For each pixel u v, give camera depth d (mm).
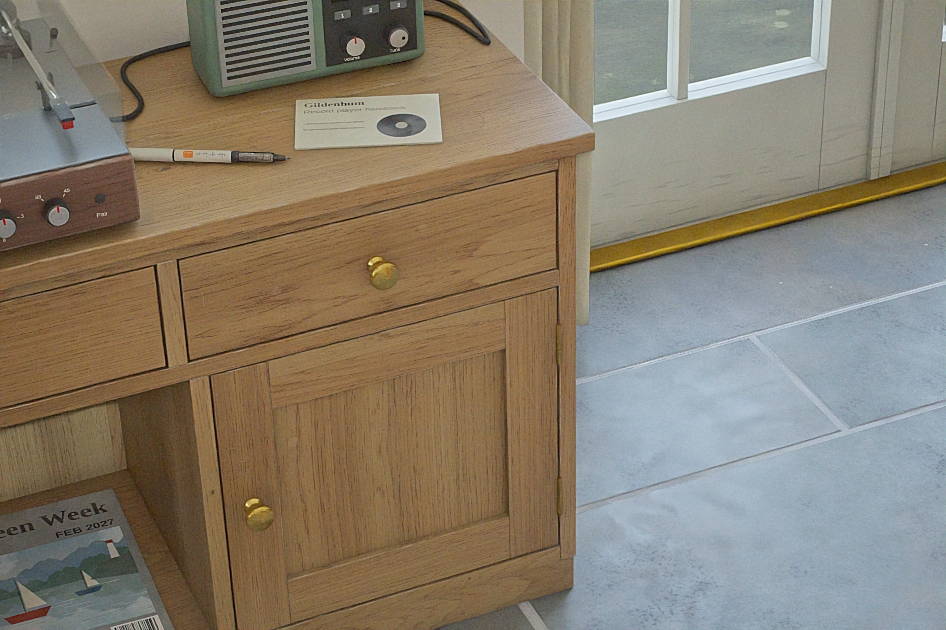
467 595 2544
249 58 2329
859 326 3053
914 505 2719
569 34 2760
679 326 3063
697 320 3075
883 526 2687
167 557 2560
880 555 2641
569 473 2509
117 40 2450
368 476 2406
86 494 2664
